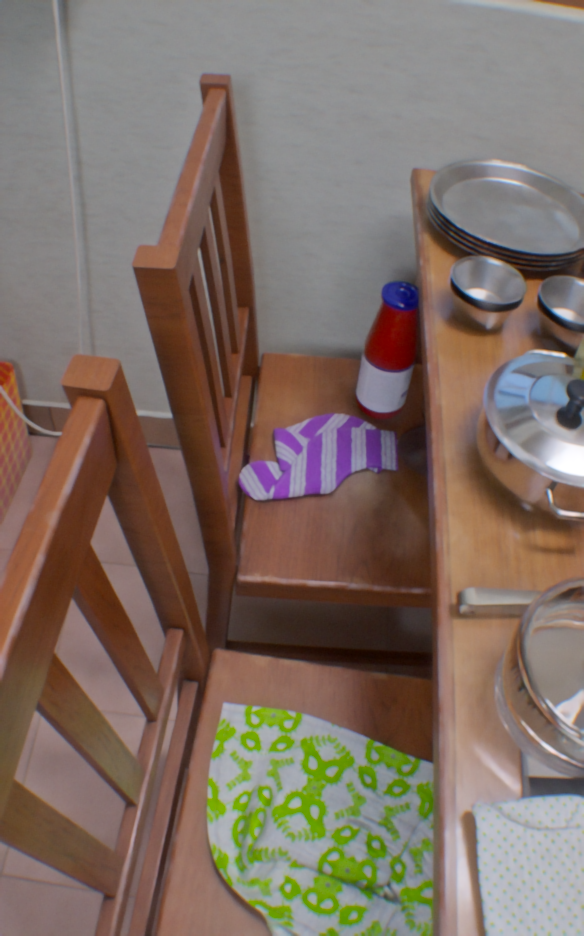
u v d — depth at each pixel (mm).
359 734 819
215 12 915
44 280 1311
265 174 1113
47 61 981
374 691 854
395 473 1062
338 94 998
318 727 821
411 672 1345
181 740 822
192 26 933
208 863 719
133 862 619
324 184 1118
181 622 748
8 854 1091
